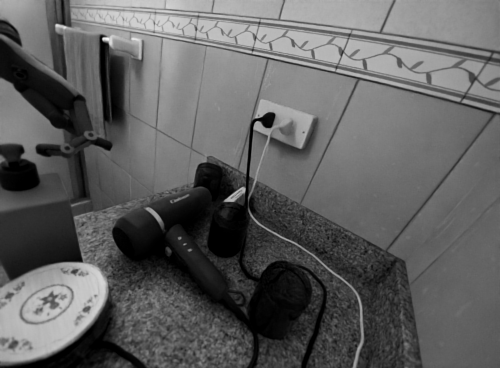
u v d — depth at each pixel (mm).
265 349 258
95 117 813
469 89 277
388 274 373
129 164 928
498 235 209
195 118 606
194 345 240
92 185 1318
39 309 183
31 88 246
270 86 446
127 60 730
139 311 256
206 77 541
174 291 294
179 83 605
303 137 405
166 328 248
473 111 281
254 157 520
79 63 752
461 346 180
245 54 460
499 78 257
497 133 272
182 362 222
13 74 225
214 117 561
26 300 185
